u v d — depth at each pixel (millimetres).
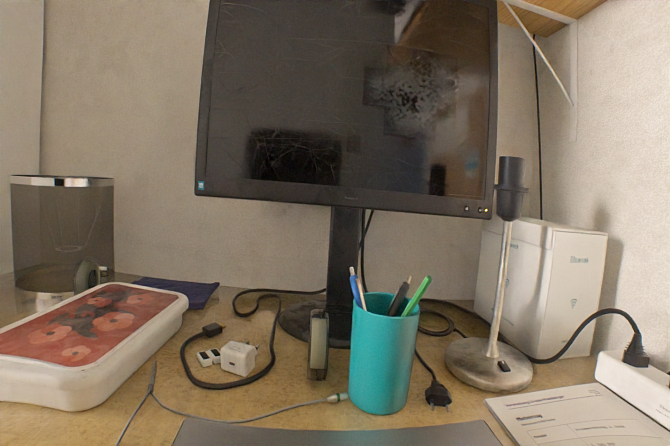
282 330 525
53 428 238
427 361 455
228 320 537
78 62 656
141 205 696
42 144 666
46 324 322
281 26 515
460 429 283
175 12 663
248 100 523
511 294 530
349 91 531
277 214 716
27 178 456
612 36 477
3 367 244
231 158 529
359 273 737
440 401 349
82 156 677
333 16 518
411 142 543
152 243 705
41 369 248
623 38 457
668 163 388
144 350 365
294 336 503
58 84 657
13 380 242
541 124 701
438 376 414
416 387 389
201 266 716
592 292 438
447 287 752
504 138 730
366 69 529
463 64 537
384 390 329
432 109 540
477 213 558
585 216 549
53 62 651
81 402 259
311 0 514
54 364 258
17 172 596
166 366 374
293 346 476
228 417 307
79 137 672
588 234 429
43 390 253
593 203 528
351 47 524
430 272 746
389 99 535
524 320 483
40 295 476
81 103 665
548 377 395
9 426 236
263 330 517
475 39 534
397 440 271
